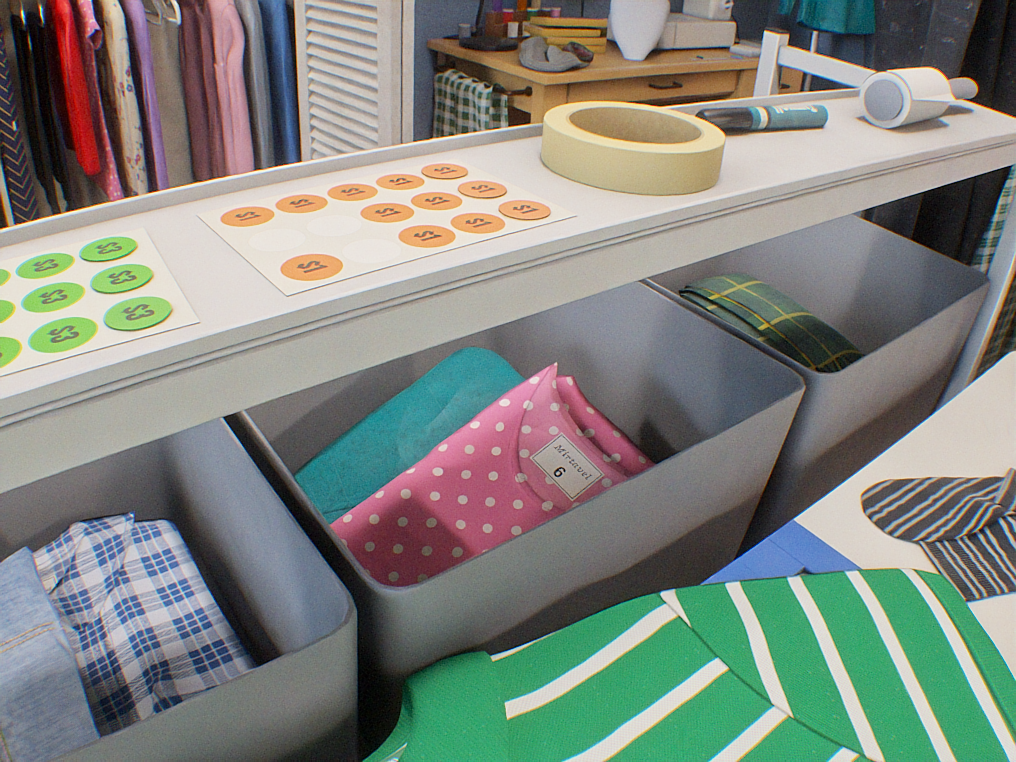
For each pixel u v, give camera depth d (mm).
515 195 387
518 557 447
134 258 309
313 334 276
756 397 639
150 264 305
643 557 558
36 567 550
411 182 396
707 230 392
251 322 257
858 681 427
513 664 439
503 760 375
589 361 802
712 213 387
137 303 275
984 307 824
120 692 491
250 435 519
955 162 560
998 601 493
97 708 479
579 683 420
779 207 424
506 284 323
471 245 334
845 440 706
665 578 607
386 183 393
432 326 309
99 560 587
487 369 707
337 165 406
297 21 1895
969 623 461
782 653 445
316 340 277
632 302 730
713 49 2274
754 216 413
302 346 275
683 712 410
